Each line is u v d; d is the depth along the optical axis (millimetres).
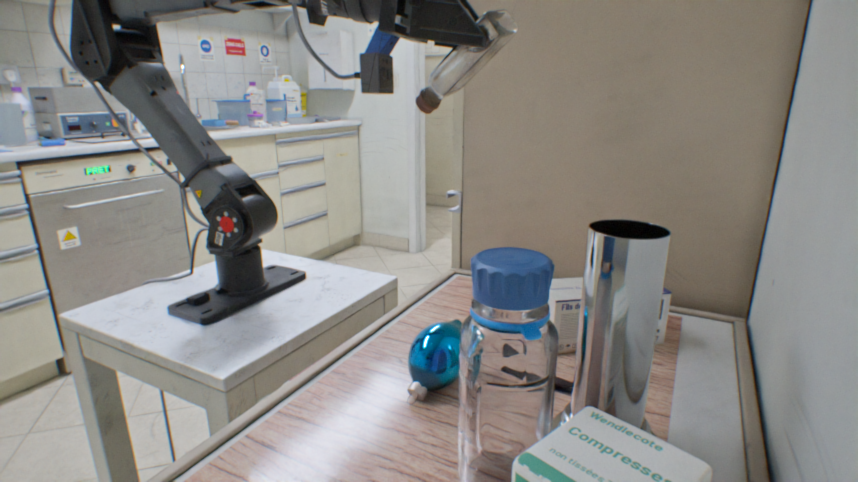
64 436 1675
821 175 381
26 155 1759
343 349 554
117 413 694
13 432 1694
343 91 3469
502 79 704
